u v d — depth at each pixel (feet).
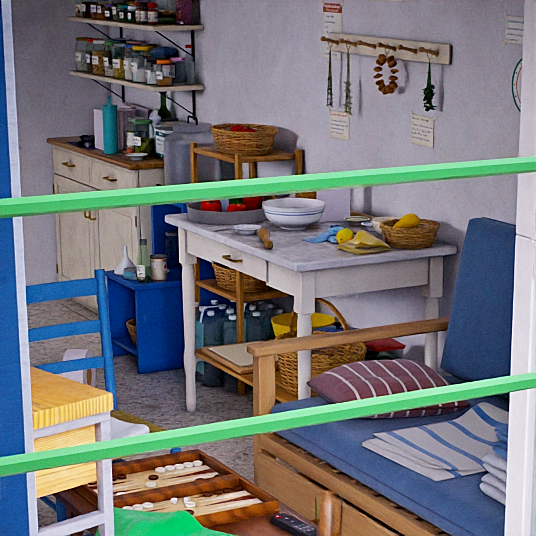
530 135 9.310
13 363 4.904
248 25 21.790
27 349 5.180
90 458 1.296
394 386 15.486
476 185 17.384
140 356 22.210
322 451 15.263
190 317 20.125
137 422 15.078
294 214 18.620
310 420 1.394
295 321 20.745
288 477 15.757
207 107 23.338
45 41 25.915
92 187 24.798
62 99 26.302
